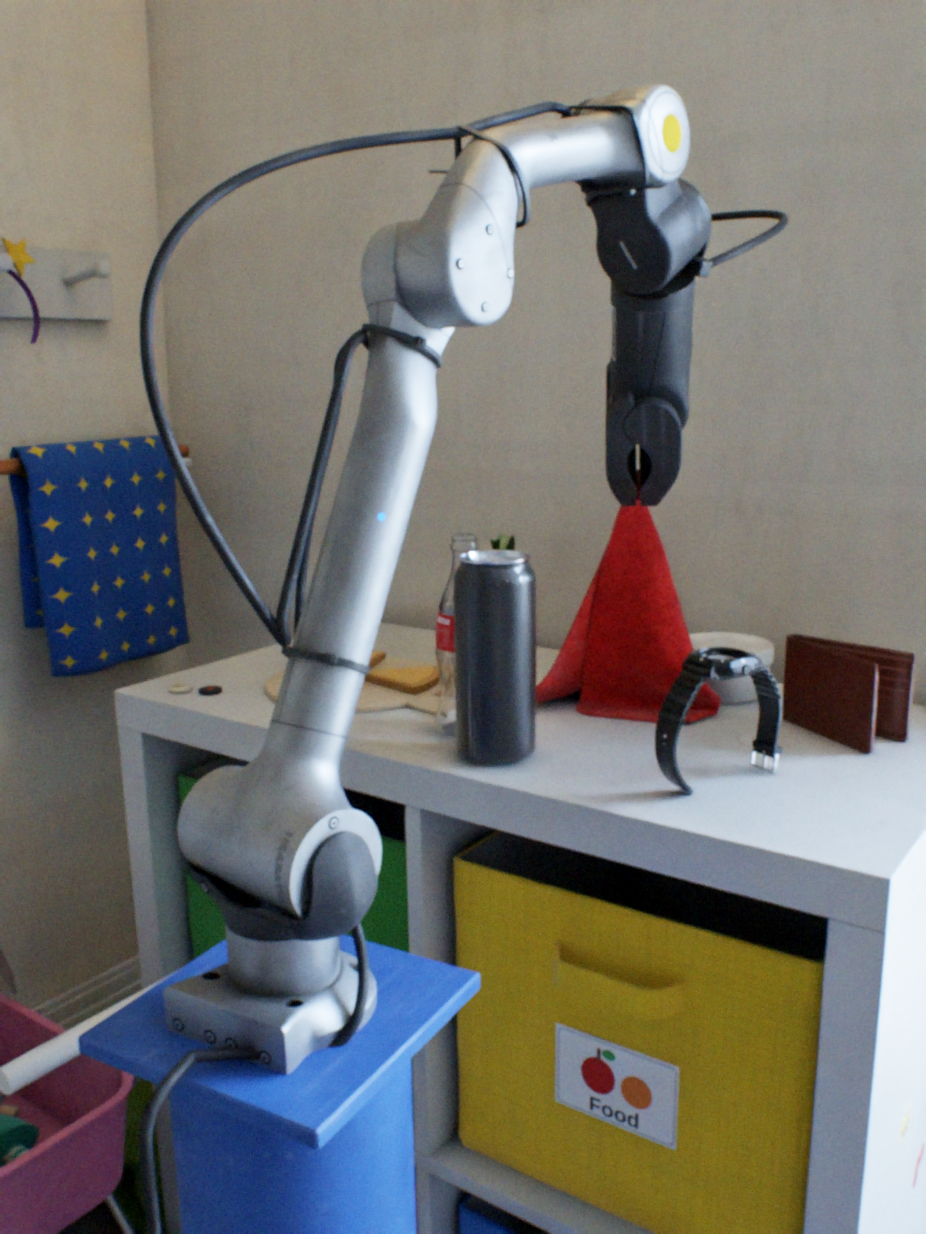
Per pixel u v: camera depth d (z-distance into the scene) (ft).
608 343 3.857
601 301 3.842
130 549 4.778
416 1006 2.114
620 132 2.403
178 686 3.647
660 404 2.908
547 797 2.702
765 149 3.415
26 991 4.972
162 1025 2.058
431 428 2.116
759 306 3.521
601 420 3.929
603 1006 2.853
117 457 4.693
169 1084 1.836
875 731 3.100
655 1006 2.663
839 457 3.462
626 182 2.528
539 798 2.716
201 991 2.008
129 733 3.670
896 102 3.168
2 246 4.403
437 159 4.126
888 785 2.733
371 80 4.234
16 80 4.421
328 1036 1.985
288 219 4.610
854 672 2.966
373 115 4.259
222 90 4.694
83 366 4.847
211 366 5.043
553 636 4.221
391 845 3.188
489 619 2.807
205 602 5.371
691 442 3.745
